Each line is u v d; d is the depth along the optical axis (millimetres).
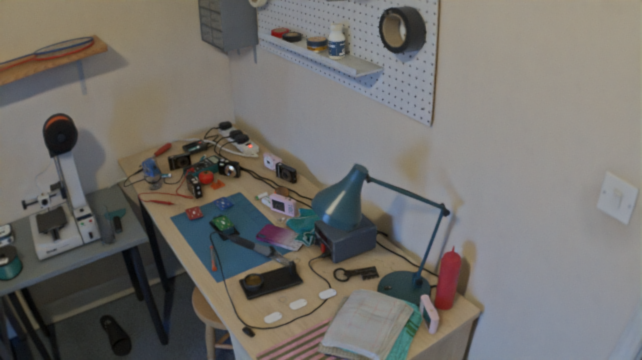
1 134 1740
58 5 1681
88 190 2098
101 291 2325
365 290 1327
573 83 894
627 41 754
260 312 1322
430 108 1242
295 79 1802
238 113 2346
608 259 932
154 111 2144
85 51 1617
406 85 1289
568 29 860
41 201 1688
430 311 1234
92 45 1681
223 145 2082
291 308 1333
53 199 2006
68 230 1745
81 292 2261
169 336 2192
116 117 2046
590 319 1009
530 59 966
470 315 1285
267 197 1776
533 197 1074
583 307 1021
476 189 1224
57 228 1755
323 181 1866
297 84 1801
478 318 1359
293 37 1562
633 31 735
